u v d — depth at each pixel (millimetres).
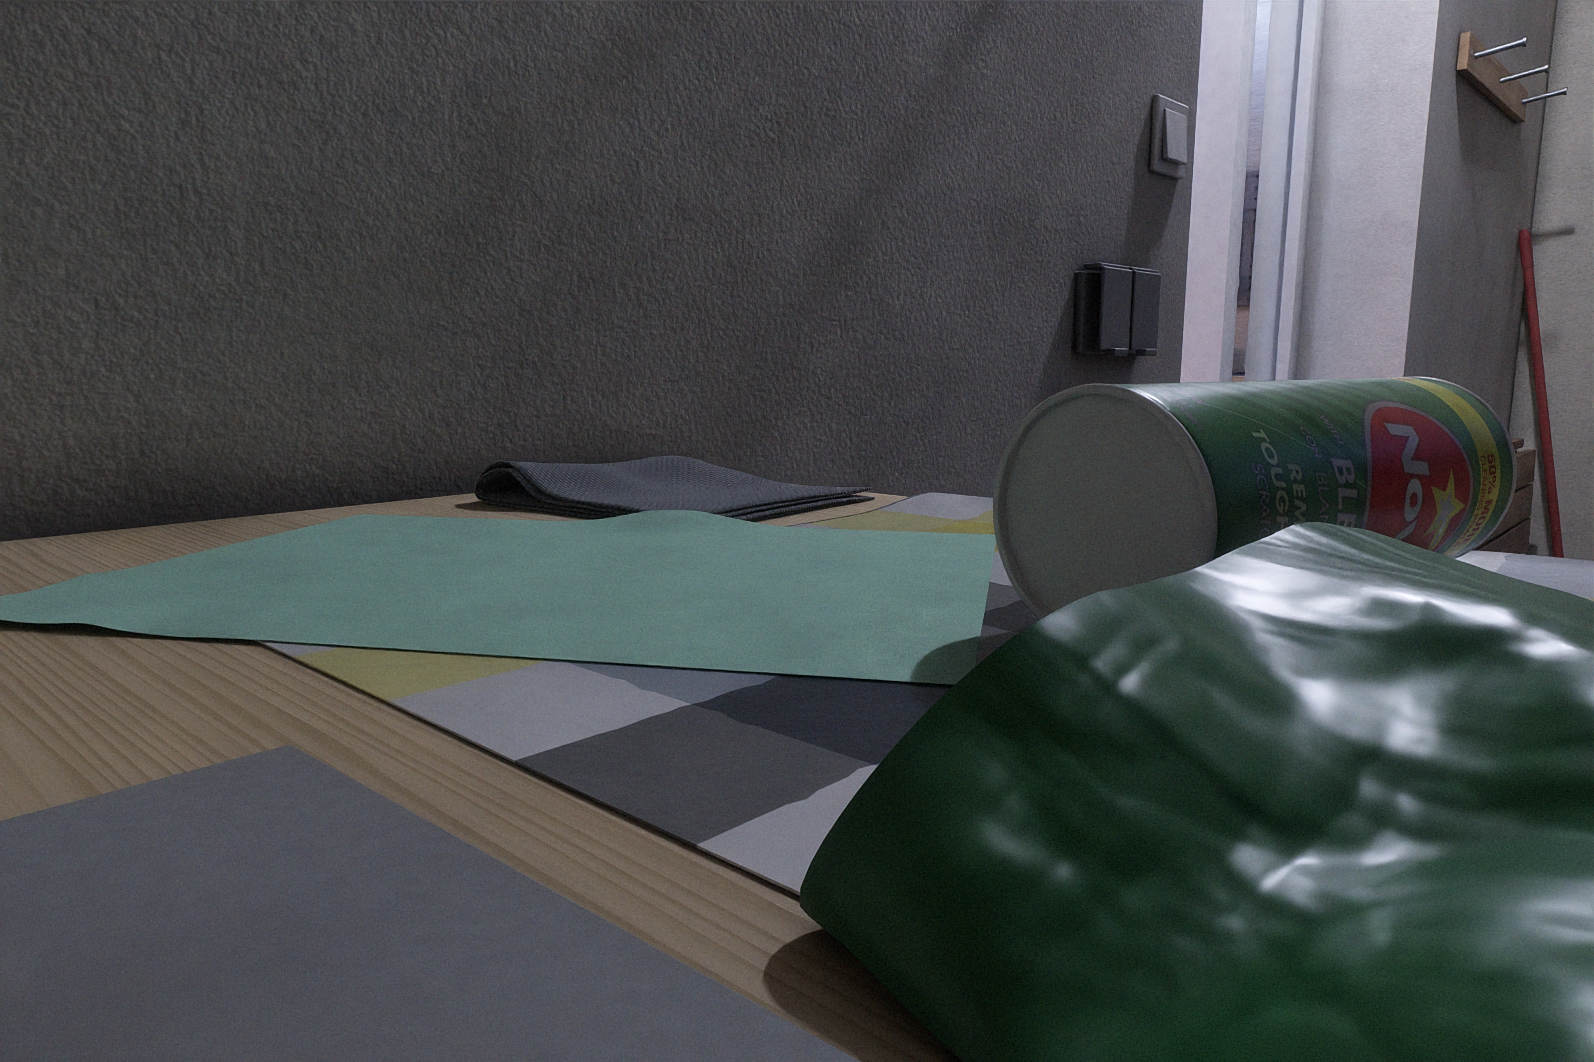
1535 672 144
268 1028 103
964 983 114
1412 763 139
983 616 301
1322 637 163
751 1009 106
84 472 467
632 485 549
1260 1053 94
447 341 586
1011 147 974
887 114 840
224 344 503
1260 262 2202
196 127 484
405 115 555
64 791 183
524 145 607
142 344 478
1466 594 169
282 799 156
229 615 301
